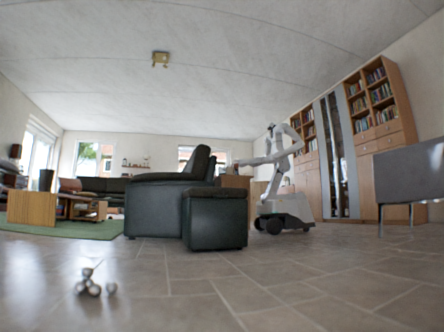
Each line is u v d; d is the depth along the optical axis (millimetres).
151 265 973
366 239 1453
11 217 1732
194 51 3014
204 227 1356
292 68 3331
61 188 2654
